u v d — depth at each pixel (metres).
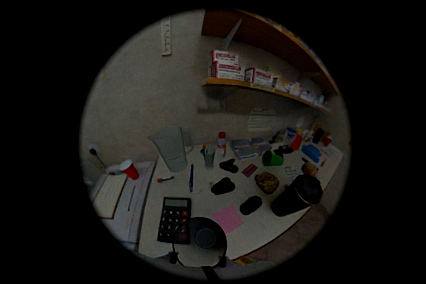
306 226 0.564
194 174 0.374
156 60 0.250
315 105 0.384
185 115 0.450
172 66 0.289
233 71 0.232
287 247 0.451
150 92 0.326
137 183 0.351
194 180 0.348
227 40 0.236
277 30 0.133
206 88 0.394
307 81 0.454
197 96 0.408
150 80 0.294
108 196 0.240
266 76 0.257
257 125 0.610
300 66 0.321
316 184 0.131
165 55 0.249
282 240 0.530
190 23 0.182
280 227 0.176
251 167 0.409
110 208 0.201
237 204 0.265
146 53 0.214
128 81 0.254
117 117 0.322
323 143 0.636
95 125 0.278
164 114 0.413
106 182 0.296
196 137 0.548
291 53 0.236
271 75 0.257
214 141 0.601
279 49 0.243
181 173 0.373
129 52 0.180
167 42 0.210
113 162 0.458
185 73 0.326
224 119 0.523
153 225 0.180
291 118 0.663
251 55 0.321
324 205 0.618
